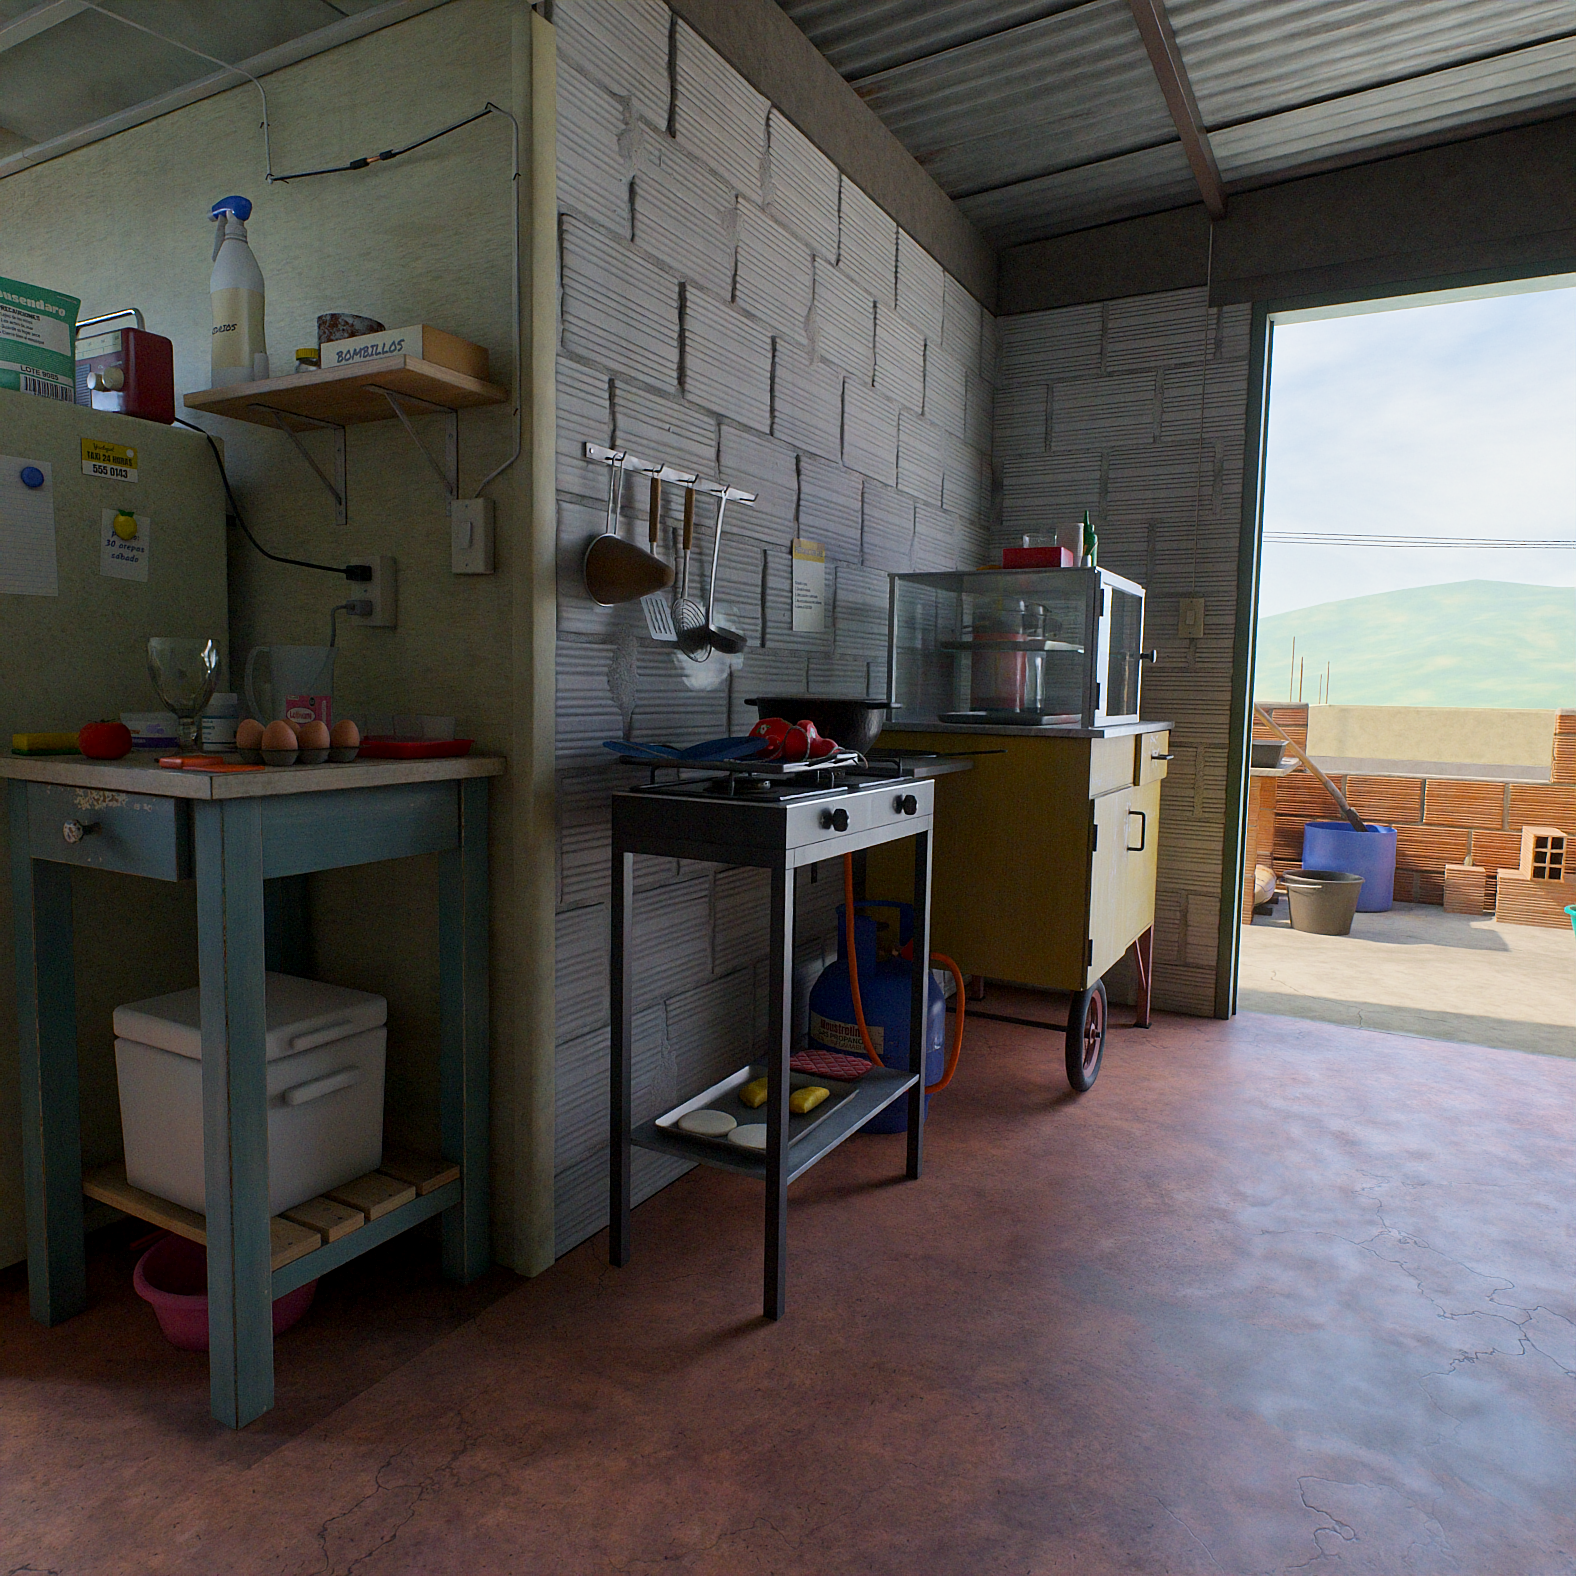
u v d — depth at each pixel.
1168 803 3.257
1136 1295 1.736
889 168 2.675
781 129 2.222
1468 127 2.766
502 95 1.626
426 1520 1.243
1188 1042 3.002
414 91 1.713
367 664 1.847
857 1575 1.178
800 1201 2.032
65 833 1.397
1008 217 3.199
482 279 1.672
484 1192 1.745
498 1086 1.762
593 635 1.806
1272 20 2.311
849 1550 1.212
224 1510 1.252
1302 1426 1.432
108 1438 1.366
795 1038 2.521
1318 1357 1.582
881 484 2.762
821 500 2.469
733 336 2.113
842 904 2.461
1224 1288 1.762
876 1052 2.294
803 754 1.748
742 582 2.198
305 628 1.920
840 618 2.591
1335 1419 1.447
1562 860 4.560
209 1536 1.213
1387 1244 1.915
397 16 1.695
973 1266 1.813
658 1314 1.658
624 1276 1.762
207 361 2.001
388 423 1.785
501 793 1.722
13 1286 1.699
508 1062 1.749
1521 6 2.286
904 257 2.789
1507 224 2.763
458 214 1.687
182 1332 1.529
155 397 1.798
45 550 1.643
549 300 1.654
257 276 1.711
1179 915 3.263
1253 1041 3.022
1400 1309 1.711
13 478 1.599
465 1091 1.696
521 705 1.682
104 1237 1.854
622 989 1.746
